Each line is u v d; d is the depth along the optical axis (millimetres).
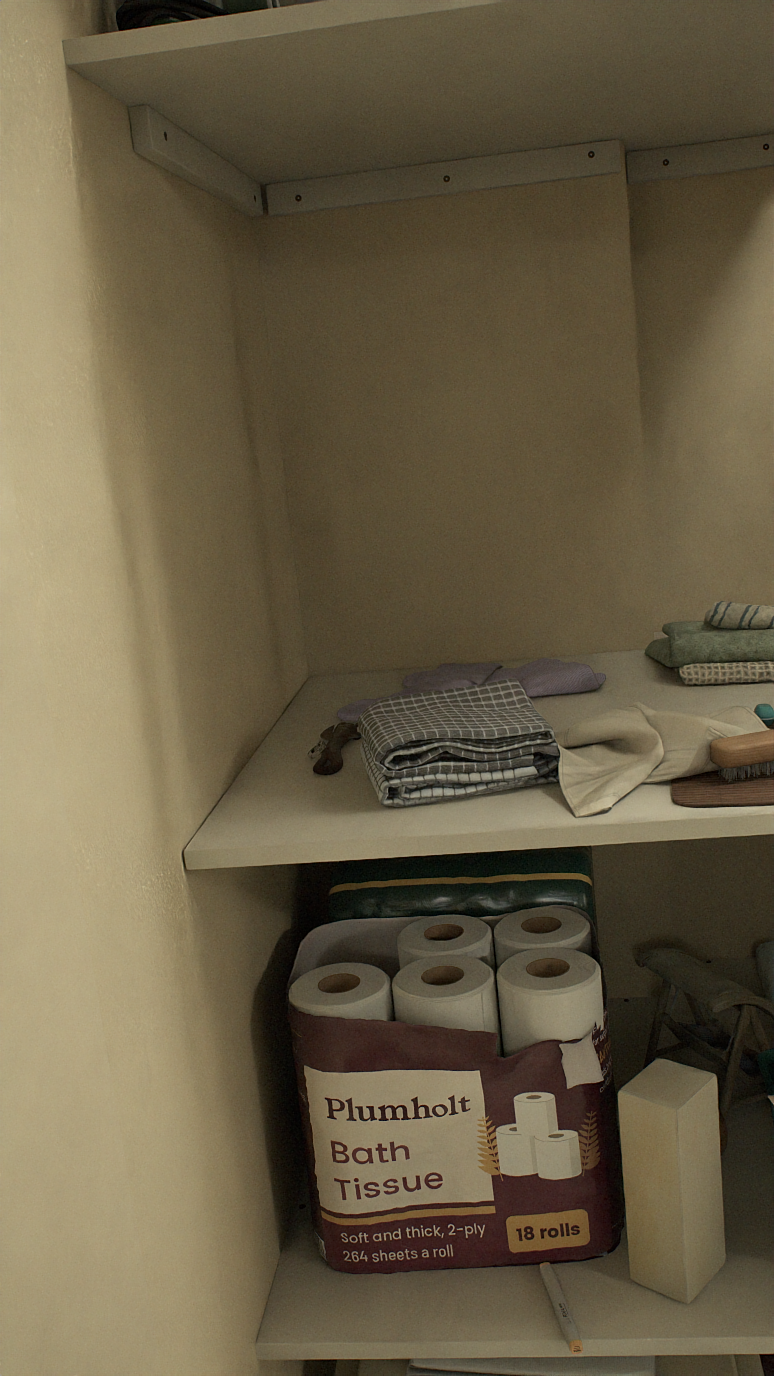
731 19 1073
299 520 1756
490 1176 1301
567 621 1749
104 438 1023
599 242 1633
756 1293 1248
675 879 1933
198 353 1338
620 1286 1279
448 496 1727
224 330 1461
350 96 1207
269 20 975
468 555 1742
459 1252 1317
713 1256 1274
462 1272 1324
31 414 878
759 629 1570
